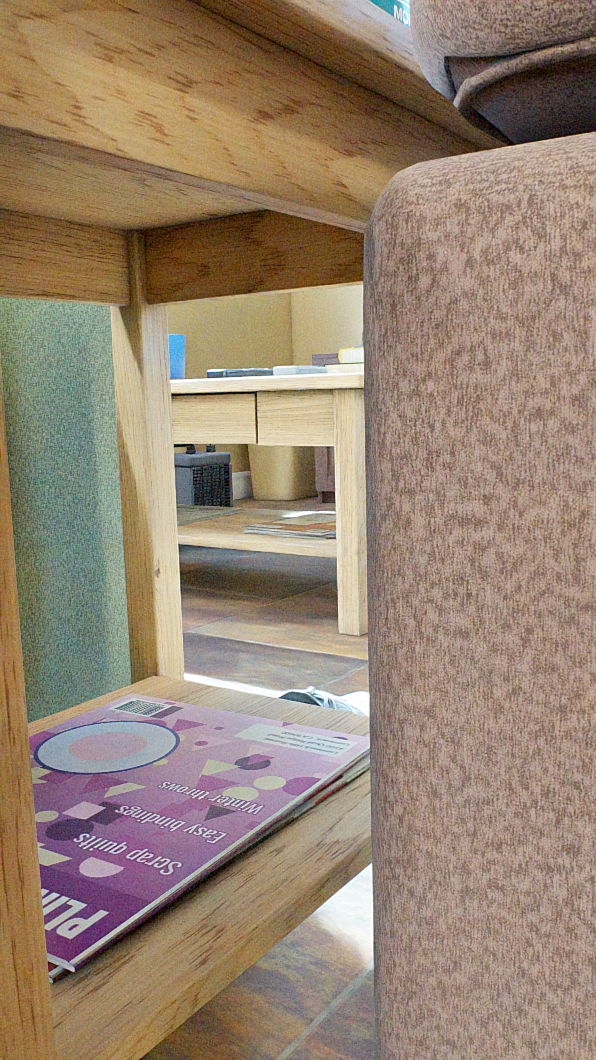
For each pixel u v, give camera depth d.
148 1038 0.344
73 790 0.527
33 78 0.254
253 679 1.404
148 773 0.548
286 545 1.742
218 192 0.338
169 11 0.297
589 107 0.294
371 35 0.360
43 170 0.527
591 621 0.258
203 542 1.857
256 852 0.468
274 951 0.710
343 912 0.762
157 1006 0.349
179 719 0.641
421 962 0.306
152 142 0.294
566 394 0.253
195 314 3.634
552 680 0.267
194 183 0.323
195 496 3.016
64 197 0.599
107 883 0.423
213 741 0.597
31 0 0.252
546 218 0.251
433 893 0.300
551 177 0.251
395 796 0.304
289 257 0.654
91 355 0.800
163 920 0.408
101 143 0.277
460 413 0.272
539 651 0.268
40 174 0.536
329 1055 0.594
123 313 0.738
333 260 0.634
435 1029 0.306
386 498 0.292
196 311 3.638
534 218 0.253
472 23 0.282
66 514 0.785
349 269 0.628
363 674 1.413
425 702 0.292
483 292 0.263
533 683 0.270
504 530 0.269
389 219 0.279
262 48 0.338
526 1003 0.286
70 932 0.384
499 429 0.266
